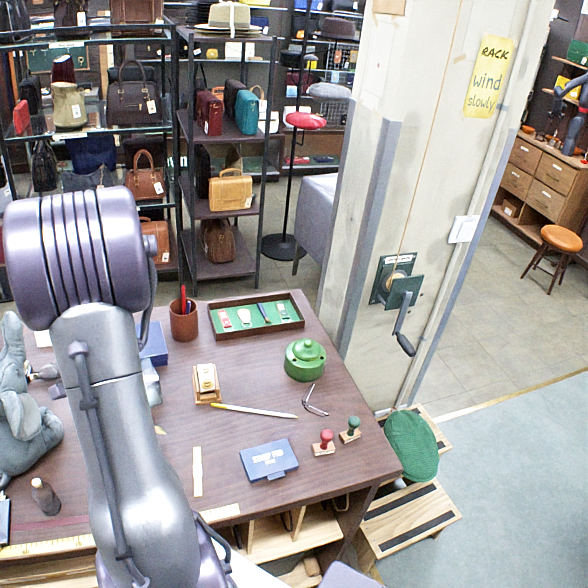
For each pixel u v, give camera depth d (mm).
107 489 266
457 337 2680
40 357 1034
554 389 2383
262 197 2473
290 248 3254
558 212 3396
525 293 3163
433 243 1217
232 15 1907
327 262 1359
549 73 3654
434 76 904
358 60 1022
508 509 1764
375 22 923
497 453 2006
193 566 306
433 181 1082
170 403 978
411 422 1512
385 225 1117
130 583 279
